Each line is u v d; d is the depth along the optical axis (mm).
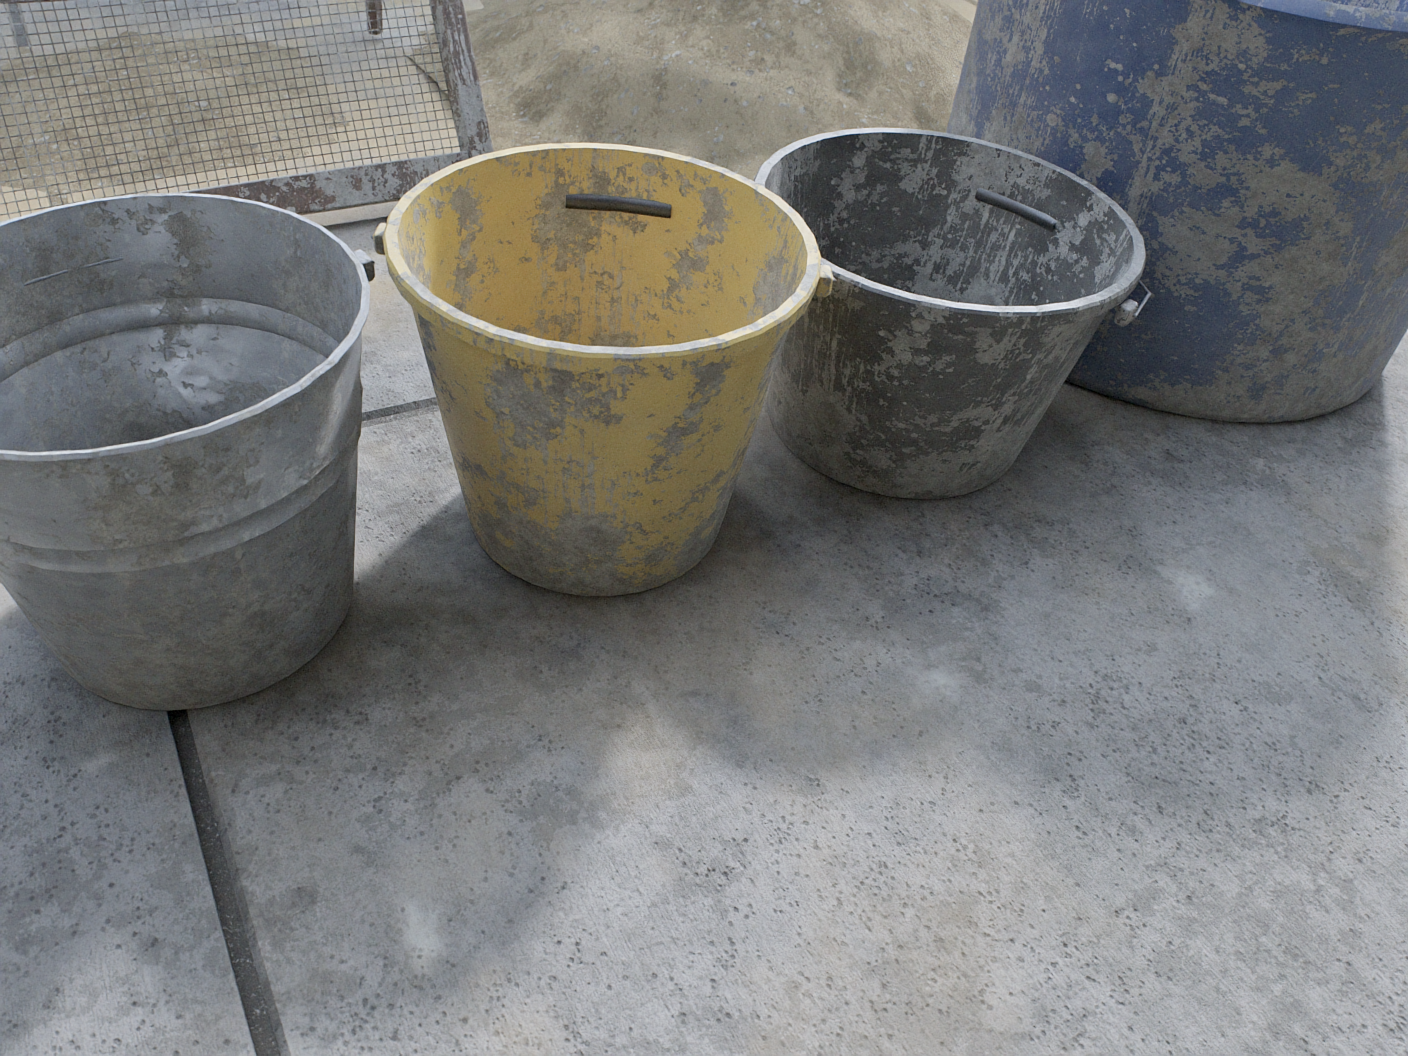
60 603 676
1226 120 959
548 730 791
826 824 754
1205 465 1101
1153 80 975
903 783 785
